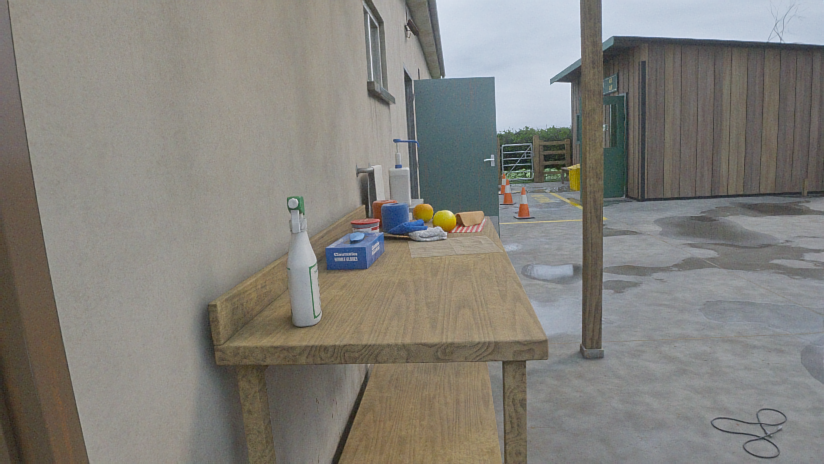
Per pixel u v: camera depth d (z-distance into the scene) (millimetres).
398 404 1980
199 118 915
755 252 4847
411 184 6138
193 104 894
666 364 2596
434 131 6002
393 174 3003
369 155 2751
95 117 639
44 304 544
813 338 2760
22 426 537
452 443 1692
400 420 1860
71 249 589
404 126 4780
